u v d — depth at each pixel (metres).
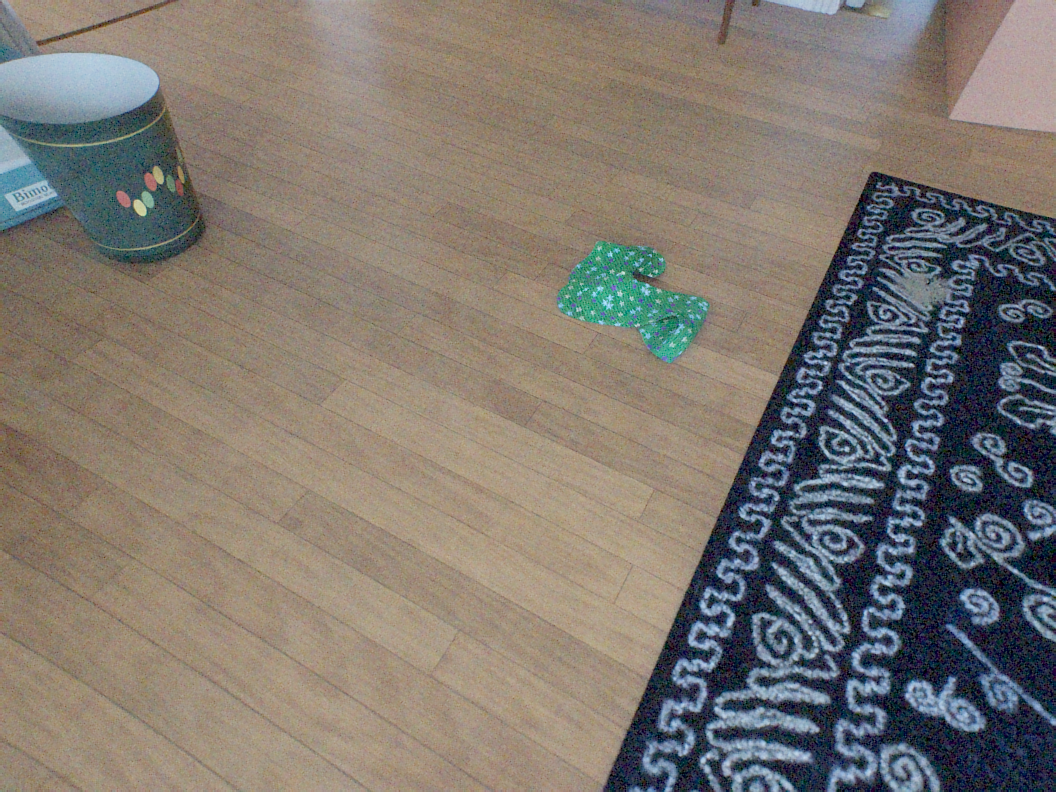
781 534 0.879
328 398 1.004
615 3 1.989
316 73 1.648
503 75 1.681
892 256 1.261
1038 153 1.512
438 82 1.645
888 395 1.040
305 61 1.684
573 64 1.733
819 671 0.770
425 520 0.878
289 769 0.695
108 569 0.825
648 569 0.845
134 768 0.696
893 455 0.967
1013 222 1.340
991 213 1.358
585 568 0.843
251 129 1.474
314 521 0.873
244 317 1.106
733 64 1.762
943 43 1.866
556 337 1.103
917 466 0.957
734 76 1.719
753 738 0.723
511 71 1.696
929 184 1.428
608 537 0.871
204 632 0.779
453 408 0.999
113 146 1.021
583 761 0.707
